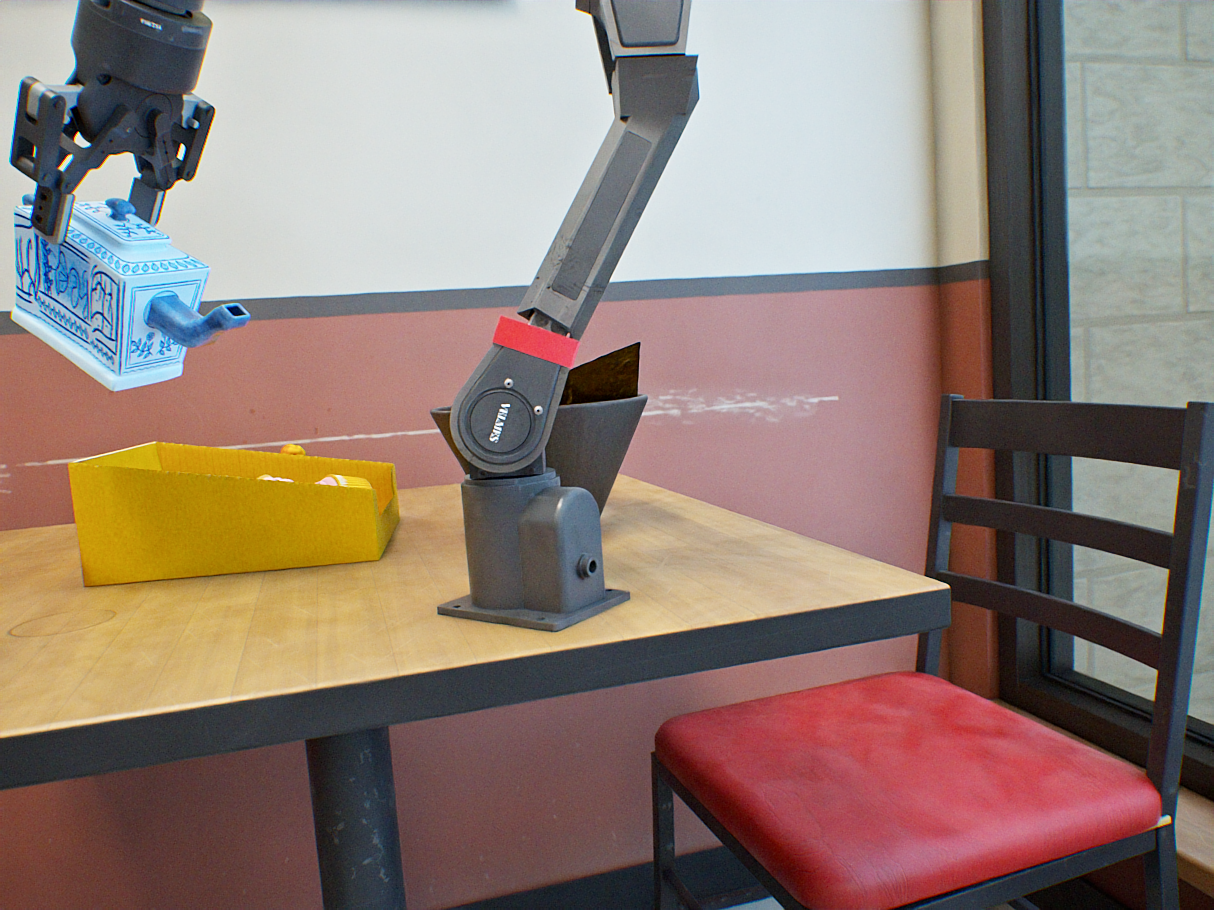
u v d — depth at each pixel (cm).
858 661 155.8
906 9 148.1
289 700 48.0
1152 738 90.8
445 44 128.3
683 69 54.8
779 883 85.3
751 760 99.5
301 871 132.1
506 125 131.6
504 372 55.6
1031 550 146.3
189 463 94.6
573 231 56.7
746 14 140.5
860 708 110.2
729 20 139.8
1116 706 134.4
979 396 147.2
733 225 142.7
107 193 117.9
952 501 120.9
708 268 142.2
